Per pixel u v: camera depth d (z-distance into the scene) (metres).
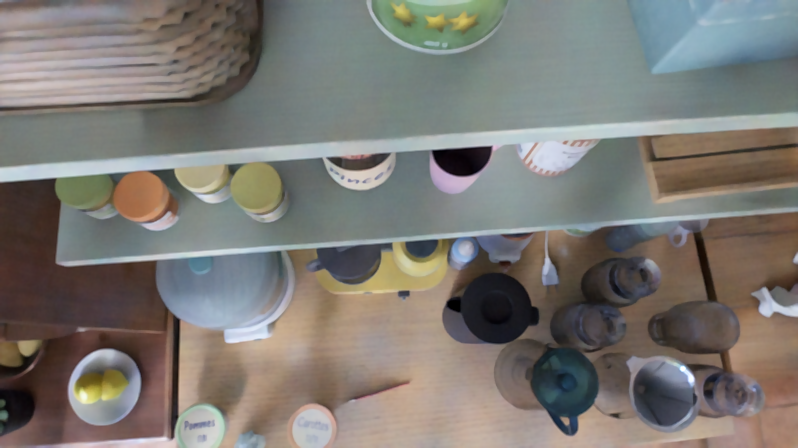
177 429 0.914
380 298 1.039
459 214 0.609
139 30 0.229
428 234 0.603
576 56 0.326
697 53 0.302
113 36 0.233
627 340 1.020
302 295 1.040
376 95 0.318
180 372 0.999
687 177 0.604
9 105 0.301
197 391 0.990
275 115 0.314
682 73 0.323
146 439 0.967
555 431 0.976
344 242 0.601
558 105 0.317
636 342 1.020
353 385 0.996
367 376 1.000
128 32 0.225
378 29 0.330
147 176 0.552
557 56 0.326
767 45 0.304
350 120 0.313
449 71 0.322
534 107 0.316
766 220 1.108
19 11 0.207
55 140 0.309
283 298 0.984
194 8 0.229
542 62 0.324
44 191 0.674
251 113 0.314
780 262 1.083
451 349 1.014
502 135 0.315
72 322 0.715
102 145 0.308
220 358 1.007
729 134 0.618
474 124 0.313
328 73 0.321
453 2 0.275
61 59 0.251
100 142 0.309
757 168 0.608
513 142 0.328
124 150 0.307
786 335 1.044
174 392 1.007
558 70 0.323
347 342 1.017
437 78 0.321
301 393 0.991
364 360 1.008
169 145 0.308
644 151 0.621
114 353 0.990
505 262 1.015
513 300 0.752
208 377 0.997
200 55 0.268
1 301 0.580
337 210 0.609
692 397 0.814
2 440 0.963
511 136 0.318
